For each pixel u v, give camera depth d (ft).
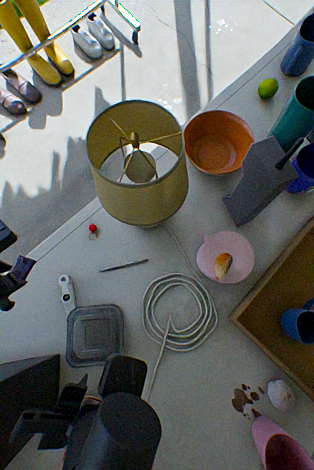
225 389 1.912
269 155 1.515
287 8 6.252
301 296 2.083
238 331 2.023
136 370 1.018
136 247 2.203
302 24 2.499
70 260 2.167
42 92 5.606
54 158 5.166
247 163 1.670
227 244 2.042
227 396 1.900
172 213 1.660
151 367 1.947
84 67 5.809
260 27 6.148
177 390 1.907
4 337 2.000
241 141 2.367
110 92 5.631
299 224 2.274
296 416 1.881
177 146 1.645
